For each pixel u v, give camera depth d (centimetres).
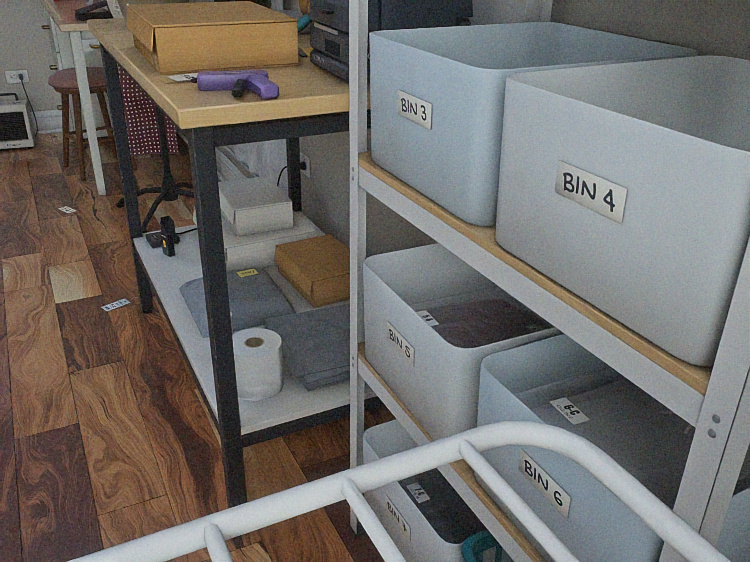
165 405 187.5
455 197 88.2
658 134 57.3
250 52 131.7
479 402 92.9
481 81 78.5
